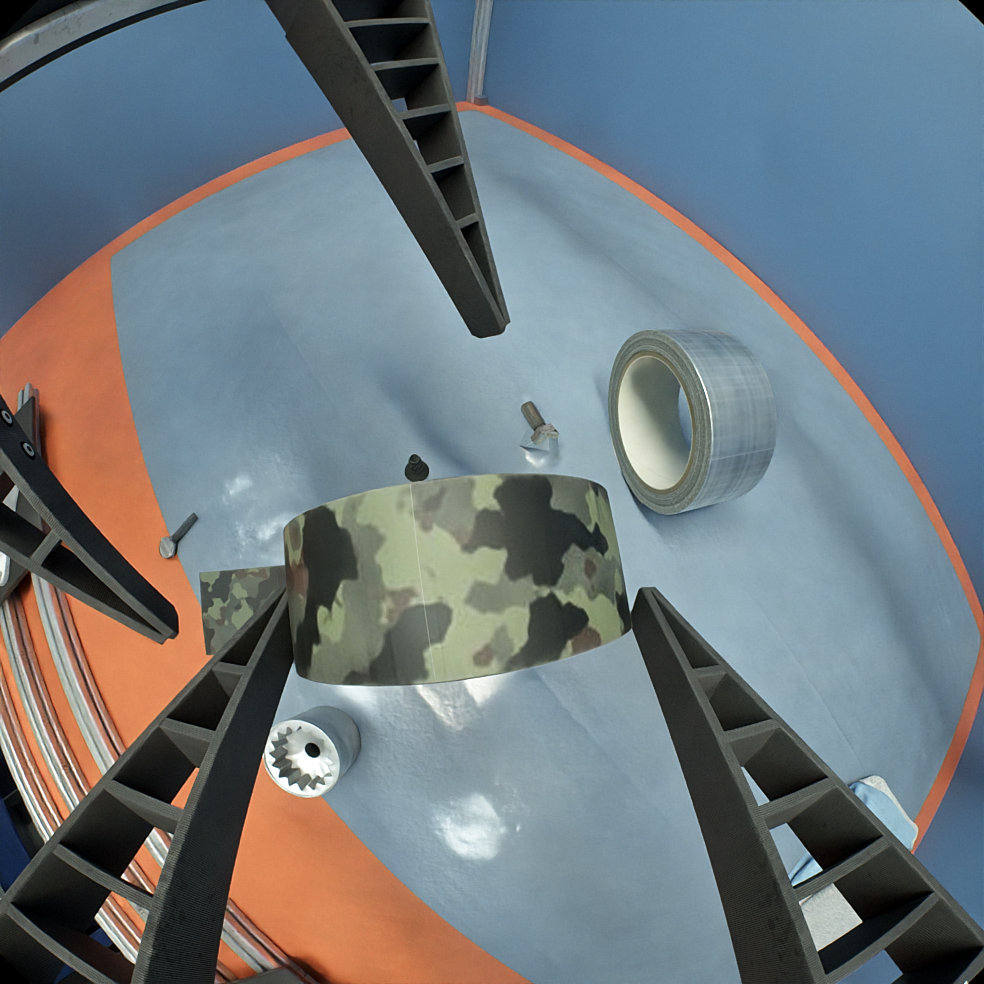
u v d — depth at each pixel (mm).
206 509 232
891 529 294
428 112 69
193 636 205
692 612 246
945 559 295
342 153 398
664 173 392
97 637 189
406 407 273
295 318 291
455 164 78
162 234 326
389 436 264
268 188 361
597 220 380
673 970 147
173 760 50
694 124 312
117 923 94
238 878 151
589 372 299
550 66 370
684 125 322
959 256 171
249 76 272
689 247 388
